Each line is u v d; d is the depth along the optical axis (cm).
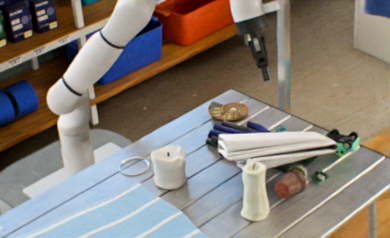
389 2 225.7
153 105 345.6
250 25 188.5
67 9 328.4
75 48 334.2
